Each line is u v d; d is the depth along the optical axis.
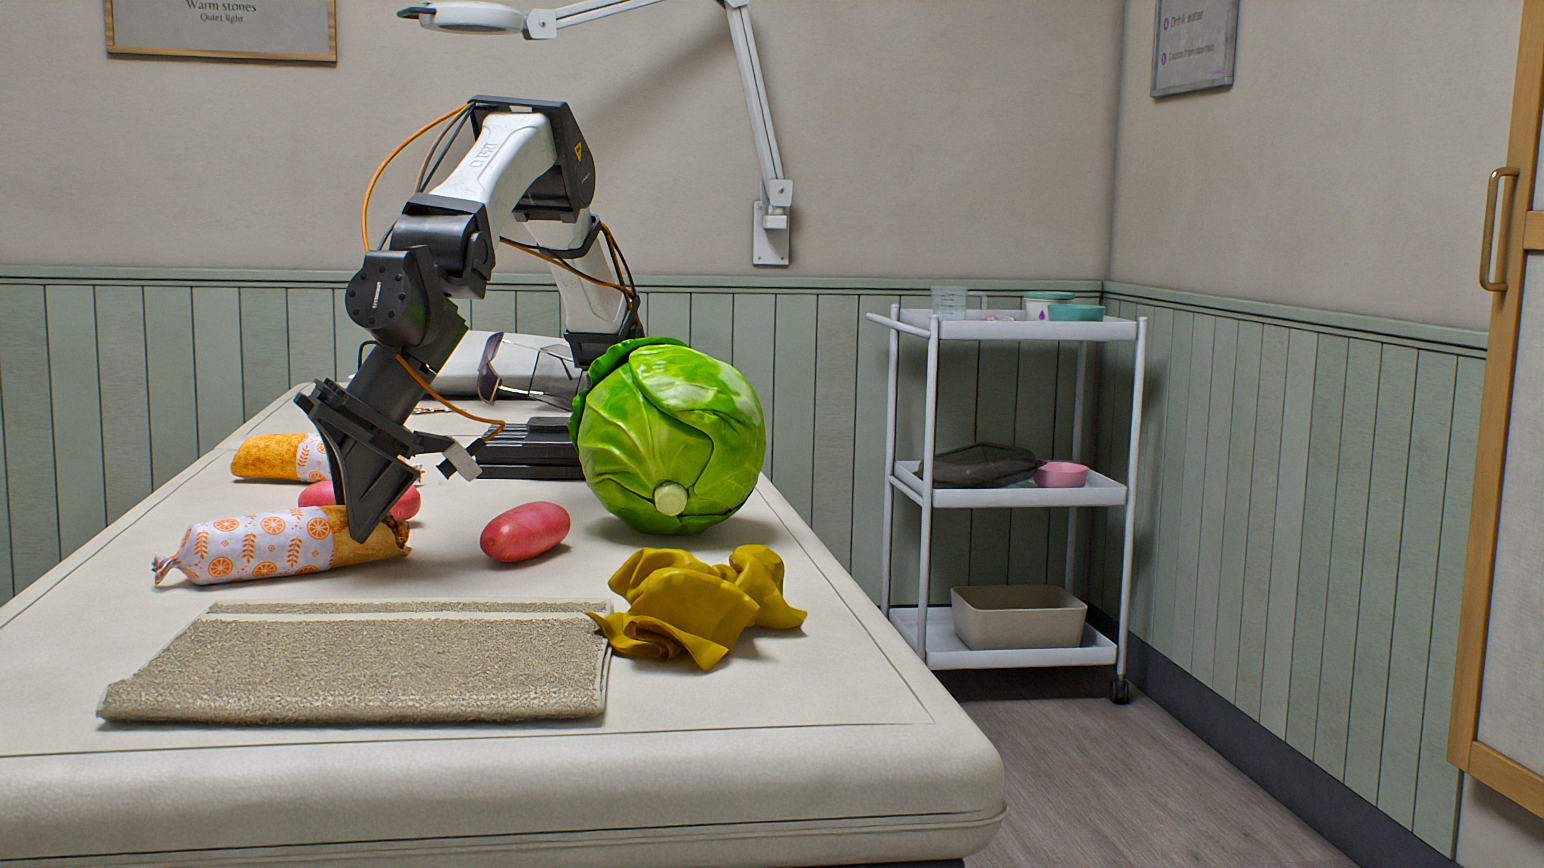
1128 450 3.229
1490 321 1.944
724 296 3.215
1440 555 2.120
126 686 0.880
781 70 3.164
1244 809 2.554
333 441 1.179
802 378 3.273
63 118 2.950
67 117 2.951
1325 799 2.437
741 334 3.235
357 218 3.072
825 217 3.231
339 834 0.817
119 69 2.952
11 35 2.911
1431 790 2.145
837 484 3.327
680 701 0.931
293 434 1.608
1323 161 2.444
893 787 0.868
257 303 3.060
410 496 1.394
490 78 3.069
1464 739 2.003
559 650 0.986
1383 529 2.261
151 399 3.057
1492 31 2.015
